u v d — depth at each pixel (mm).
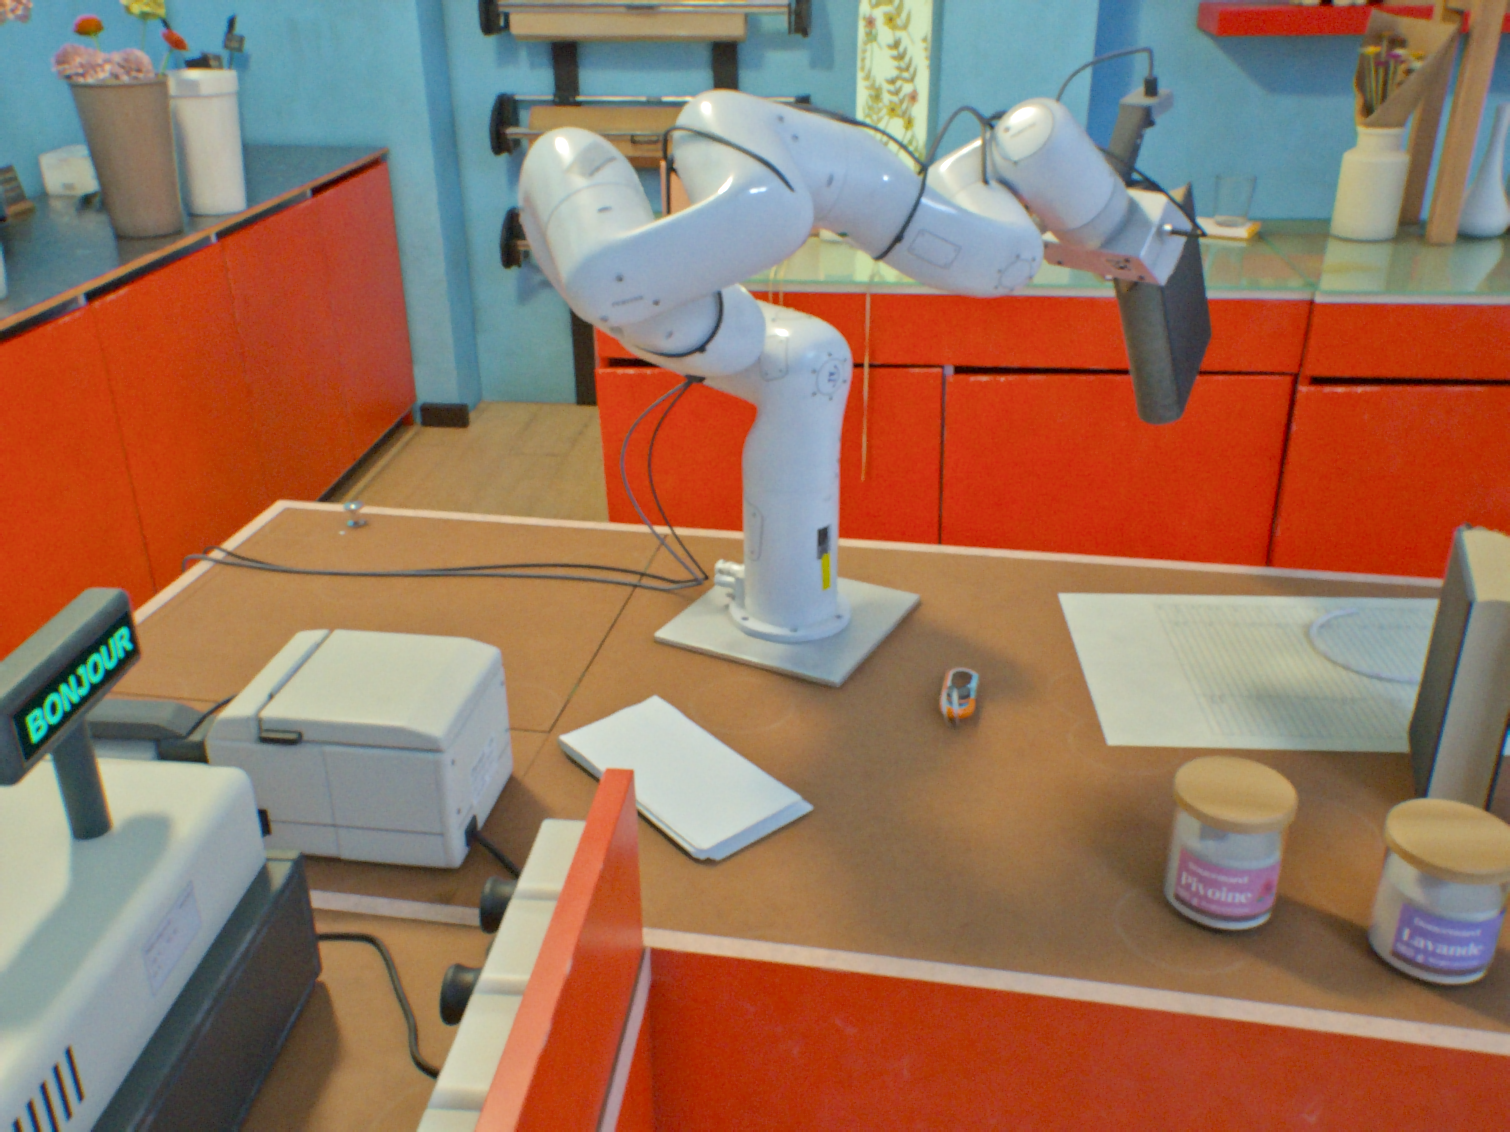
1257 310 2608
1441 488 2698
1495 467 2670
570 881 815
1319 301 2568
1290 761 1193
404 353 4508
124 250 3001
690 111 1054
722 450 2837
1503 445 2650
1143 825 1111
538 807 1139
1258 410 2689
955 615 1441
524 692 1306
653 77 4375
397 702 1039
